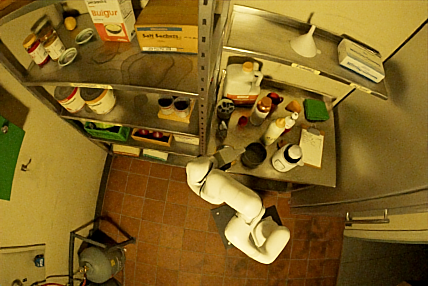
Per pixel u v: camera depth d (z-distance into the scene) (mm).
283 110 1170
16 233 562
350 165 1017
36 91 634
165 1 552
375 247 1922
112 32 582
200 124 825
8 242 485
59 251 948
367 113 915
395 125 708
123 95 964
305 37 653
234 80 906
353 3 562
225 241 1727
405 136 644
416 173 565
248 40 674
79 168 1233
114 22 533
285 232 755
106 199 1665
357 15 610
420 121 563
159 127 948
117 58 612
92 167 1426
